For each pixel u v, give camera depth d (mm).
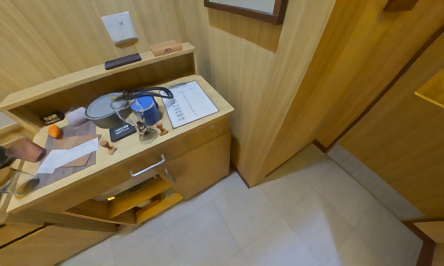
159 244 1006
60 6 443
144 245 998
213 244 1010
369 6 334
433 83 1231
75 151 491
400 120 828
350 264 869
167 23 684
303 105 551
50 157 472
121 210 796
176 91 739
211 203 1211
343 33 350
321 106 736
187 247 997
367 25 404
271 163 1020
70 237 708
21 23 413
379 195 1118
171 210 1173
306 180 1322
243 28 509
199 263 930
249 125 788
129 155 490
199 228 1083
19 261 602
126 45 652
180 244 1009
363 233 992
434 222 818
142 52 712
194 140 656
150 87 759
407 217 954
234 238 1034
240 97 745
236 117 891
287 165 1436
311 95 526
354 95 1044
